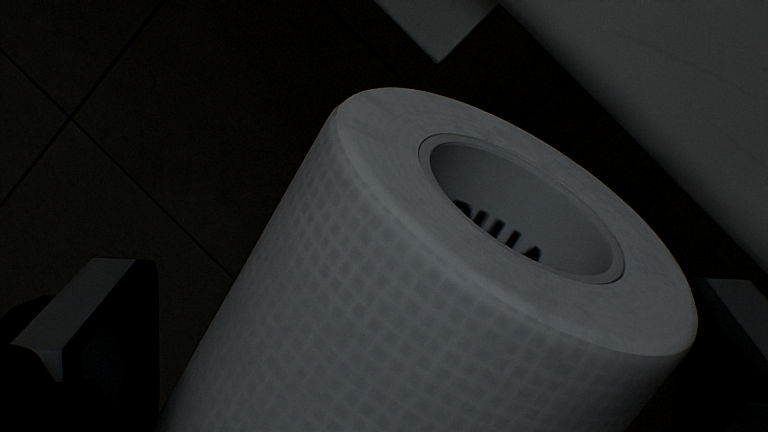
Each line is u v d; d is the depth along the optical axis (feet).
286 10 4.443
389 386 0.437
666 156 1.102
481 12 1.165
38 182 5.181
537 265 0.448
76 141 5.021
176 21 4.623
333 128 0.464
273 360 0.461
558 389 0.434
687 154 1.089
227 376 0.479
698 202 1.120
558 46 1.095
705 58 1.047
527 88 4.244
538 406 0.437
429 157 0.477
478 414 0.436
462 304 0.422
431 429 0.440
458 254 0.426
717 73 1.048
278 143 4.687
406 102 0.506
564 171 0.529
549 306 0.428
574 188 0.520
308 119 4.598
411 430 0.441
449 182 0.514
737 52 1.035
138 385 0.500
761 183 1.075
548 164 0.526
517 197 0.521
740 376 0.430
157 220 5.043
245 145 4.743
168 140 4.860
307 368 0.451
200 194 4.914
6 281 5.481
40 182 5.177
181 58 4.682
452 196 0.519
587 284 0.455
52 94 4.965
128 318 0.478
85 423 0.298
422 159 0.471
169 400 0.527
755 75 1.038
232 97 4.674
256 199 4.829
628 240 0.504
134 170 4.979
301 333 0.452
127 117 4.883
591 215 0.507
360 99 0.487
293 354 0.455
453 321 0.424
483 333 0.424
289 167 4.715
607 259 0.490
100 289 0.474
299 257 0.457
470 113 0.529
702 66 1.050
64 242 5.268
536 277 0.440
